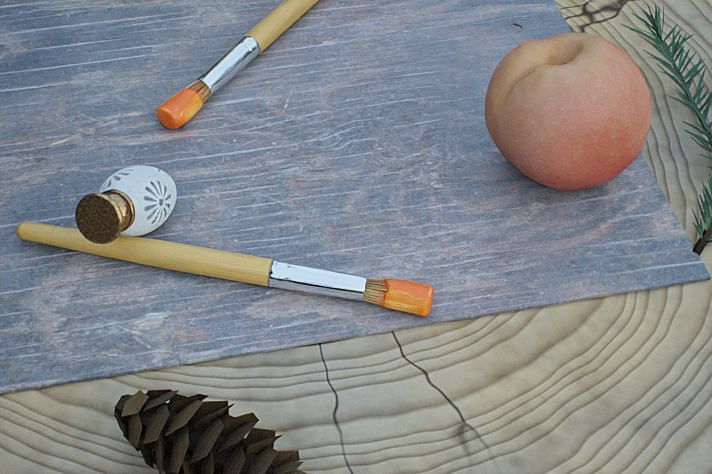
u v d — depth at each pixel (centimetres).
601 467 61.8
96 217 65.6
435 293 68.2
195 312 66.8
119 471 60.7
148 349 65.1
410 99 78.3
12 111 76.3
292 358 65.4
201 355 65.0
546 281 69.1
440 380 64.9
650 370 65.8
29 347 64.9
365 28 82.6
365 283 66.9
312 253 69.8
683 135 77.4
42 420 62.5
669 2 86.0
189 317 66.6
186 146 74.9
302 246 70.1
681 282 69.4
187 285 68.0
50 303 66.8
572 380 65.2
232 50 78.6
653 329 67.5
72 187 72.4
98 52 80.1
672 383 65.3
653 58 78.2
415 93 78.6
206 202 72.0
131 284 67.9
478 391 64.5
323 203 72.3
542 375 65.3
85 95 77.4
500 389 64.6
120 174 67.9
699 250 70.8
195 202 72.0
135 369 64.3
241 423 59.1
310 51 80.9
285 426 62.7
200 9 83.2
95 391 63.7
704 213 71.8
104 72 78.9
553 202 73.0
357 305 67.5
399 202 72.5
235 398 63.7
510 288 68.6
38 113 76.3
